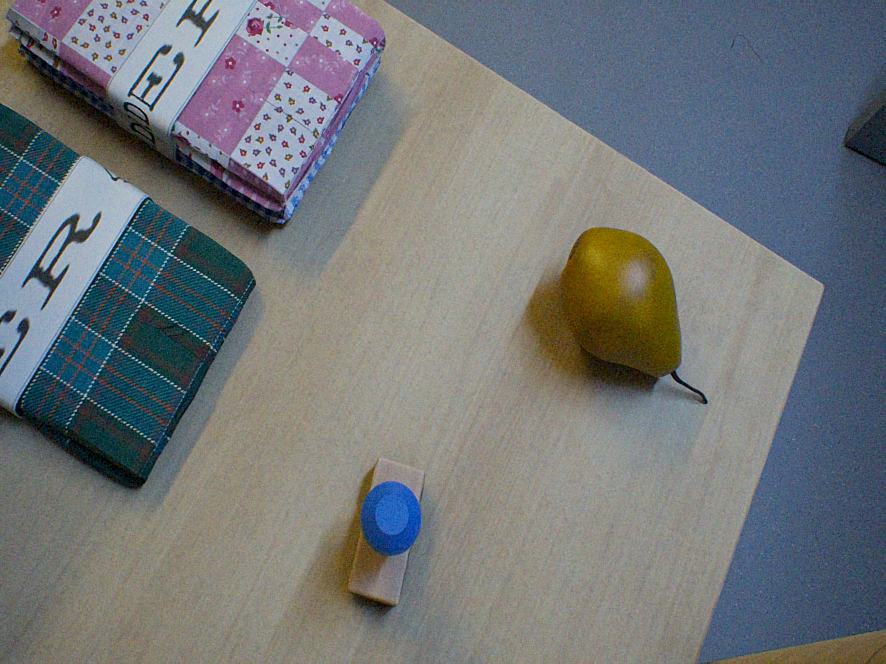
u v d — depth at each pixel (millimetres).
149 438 408
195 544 412
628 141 1541
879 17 1687
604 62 1590
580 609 420
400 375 448
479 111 502
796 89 1613
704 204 1516
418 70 507
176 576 406
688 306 476
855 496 1375
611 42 1605
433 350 454
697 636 421
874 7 1693
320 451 431
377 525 358
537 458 441
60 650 391
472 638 410
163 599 402
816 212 1533
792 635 1297
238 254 460
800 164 1562
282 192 435
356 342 451
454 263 471
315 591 410
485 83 509
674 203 496
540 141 500
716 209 1515
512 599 418
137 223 441
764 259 490
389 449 435
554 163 496
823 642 299
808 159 1567
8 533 405
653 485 443
